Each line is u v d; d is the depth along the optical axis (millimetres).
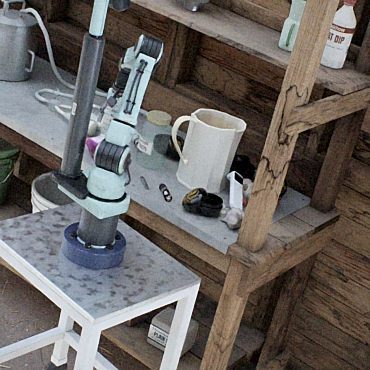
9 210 3359
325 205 2693
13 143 2877
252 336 2975
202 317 3009
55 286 2145
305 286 2866
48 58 3333
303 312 3035
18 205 3421
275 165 2267
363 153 2752
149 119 2649
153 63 2206
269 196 2304
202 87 3058
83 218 2248
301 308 3036
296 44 2146
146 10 3139
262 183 2305
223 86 3016
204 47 3023
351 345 2947
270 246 2436
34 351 2959
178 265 2362
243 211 2587
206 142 2570
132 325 2876
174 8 2675
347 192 2818
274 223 2567
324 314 2984
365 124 2721
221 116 2677
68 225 2420
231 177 2633
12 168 3306
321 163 2736
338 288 2922
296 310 2902
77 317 2107
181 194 2594
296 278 2823
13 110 2864
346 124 2584
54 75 3232
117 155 2156
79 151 2216
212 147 2574
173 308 3018
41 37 3329
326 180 2670
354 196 2806
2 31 3003
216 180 2636
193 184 2633
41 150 2803
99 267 2252
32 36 3063
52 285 2152
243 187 2649
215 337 2533
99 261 2243
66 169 2235
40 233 2349
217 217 2515
